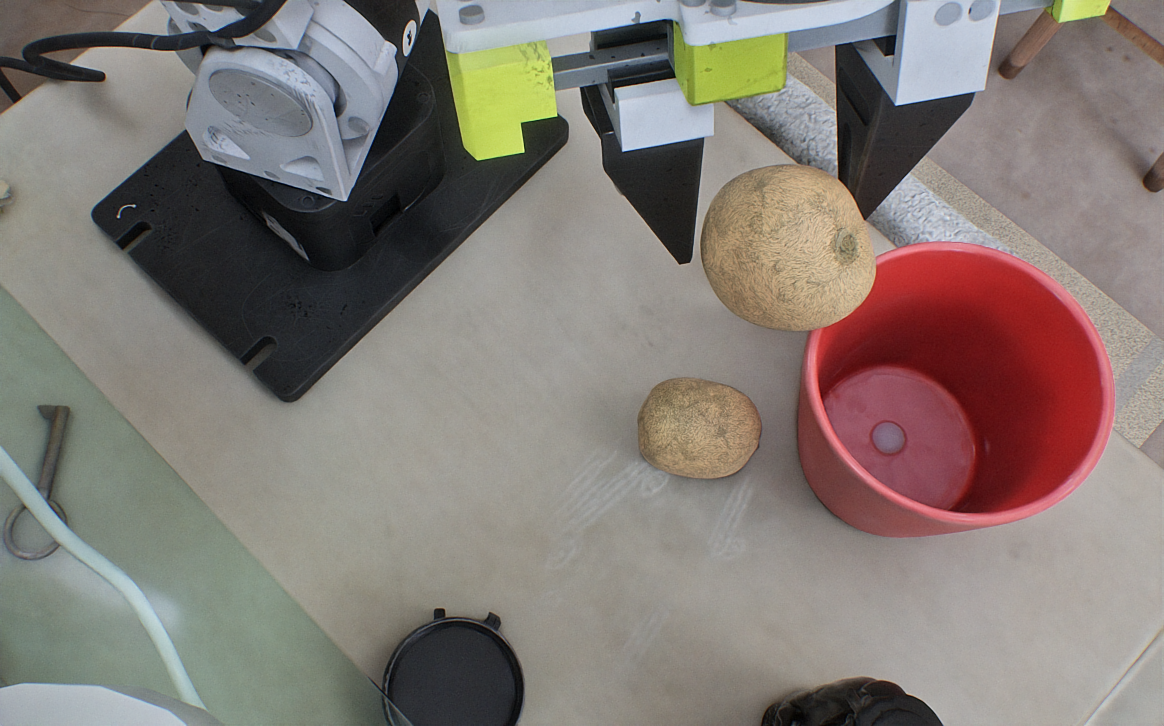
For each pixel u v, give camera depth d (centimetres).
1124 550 49.9
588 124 56.1
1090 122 157.3
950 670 48.1
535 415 51.3
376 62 40.2
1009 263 43.7
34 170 54.7
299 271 52.2
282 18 36.6
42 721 13.1
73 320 52.3
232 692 47.2
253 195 50.4
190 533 49.3
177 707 14.0
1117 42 161.6
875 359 51.1
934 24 27.6
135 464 50.2
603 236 54.2
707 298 53.3
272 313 51.5
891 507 41.3
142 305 52.6
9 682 47.1
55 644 47.7
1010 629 48.7
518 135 27.2
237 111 42.1
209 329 51.2
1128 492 50.8
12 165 54.7
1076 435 42.8
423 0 42.5
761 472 50.7
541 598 48.7
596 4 26.4
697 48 25.8
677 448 46.8
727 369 52.2
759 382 52.0
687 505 50.2
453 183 53.8
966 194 152.7
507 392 51.6
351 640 48.0
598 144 55.8
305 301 51.7
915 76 28.5
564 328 52.7
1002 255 43.7
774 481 50.6
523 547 49.4
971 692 47.9
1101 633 48.8
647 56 28.5
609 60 28.5
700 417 46.4
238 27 36.6
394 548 49.3
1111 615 49.0
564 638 48.2
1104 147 156.1
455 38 26.2
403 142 48.2
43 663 47.4
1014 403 47.7
